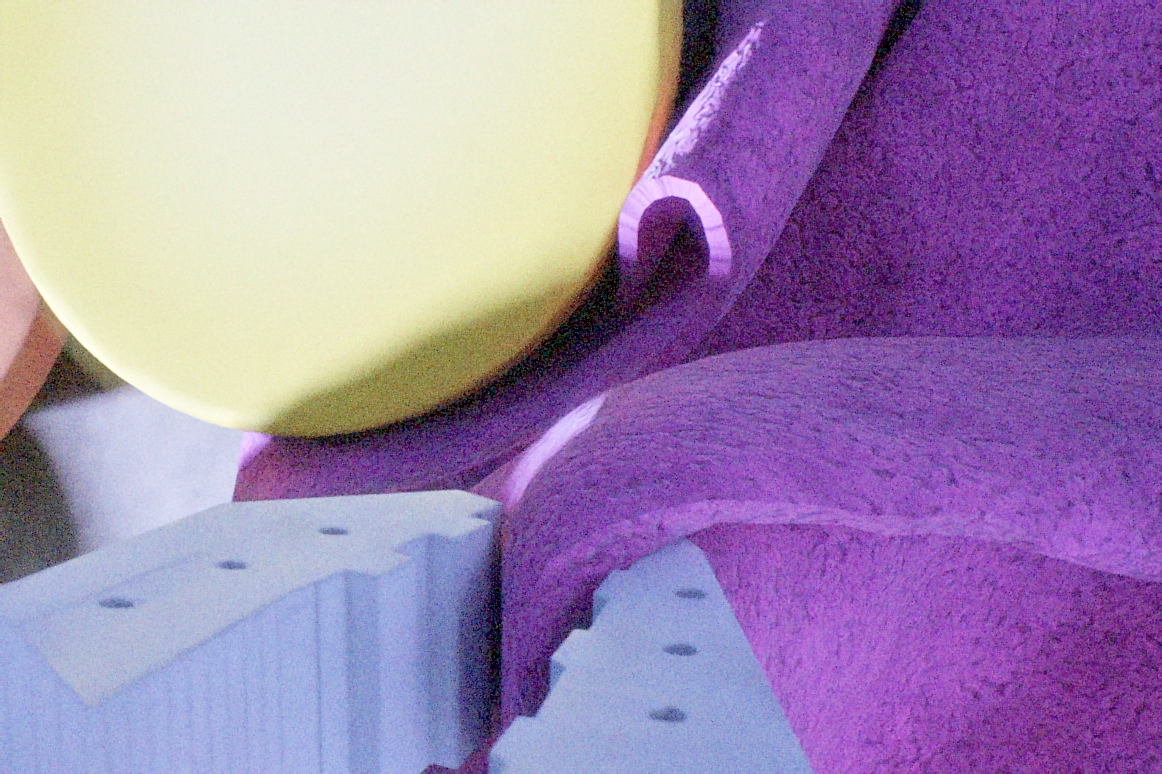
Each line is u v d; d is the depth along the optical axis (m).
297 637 0.127
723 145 0.195
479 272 0.216
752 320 0.228
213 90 0.230
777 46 0.203
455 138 0.217
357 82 0.222
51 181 0.239
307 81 0.225
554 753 0.104
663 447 0.140
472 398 0.228
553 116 0.212
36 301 0.281
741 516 0.138
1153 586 0.188
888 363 0.160
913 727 0.191
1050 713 0.189
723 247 0.192
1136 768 0.183
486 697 0.145
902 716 0.191
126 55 0.234
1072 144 0.216
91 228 0.237
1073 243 0.219
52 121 0.239
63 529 0.304
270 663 0.124
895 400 0.151
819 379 0.154
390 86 0.221
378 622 0.130
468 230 0.217
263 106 0.227
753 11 0.208
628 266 0.212
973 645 0.190
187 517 0.140
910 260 0.222
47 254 0.239
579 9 0.210
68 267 0.238
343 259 0.224
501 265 0.215
